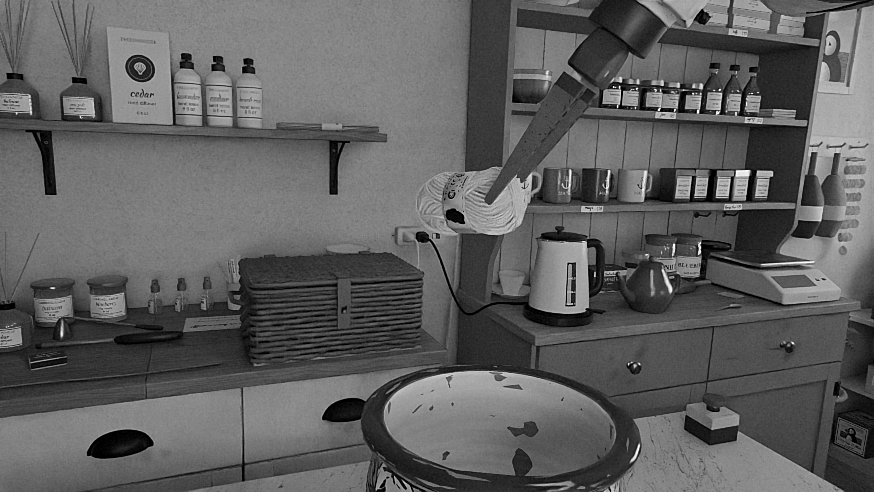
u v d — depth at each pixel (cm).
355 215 169.7
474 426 79.7
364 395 124.3
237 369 113.6
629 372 157.8
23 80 135.0
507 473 79.7
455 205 58.5
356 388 123.3
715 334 167.5
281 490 95.3
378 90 165.8
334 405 121.9
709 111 191.2
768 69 209.9
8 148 136.2
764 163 212.5
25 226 140.1
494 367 78.4
